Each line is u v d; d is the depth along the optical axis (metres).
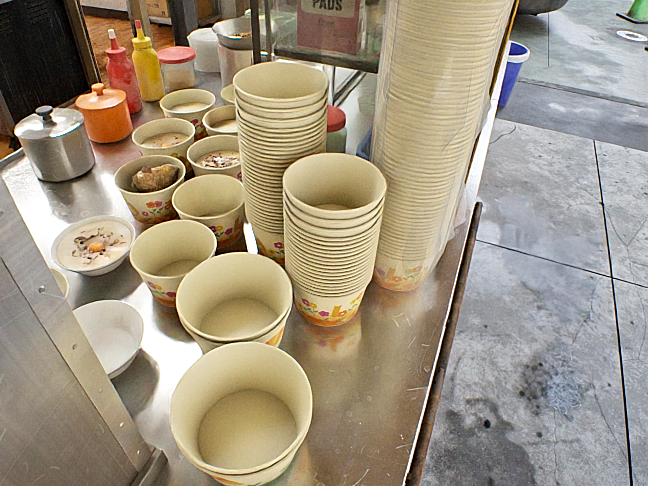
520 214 2.115
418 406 0.553
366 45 1.291
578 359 1.518
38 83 2.336
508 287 1.762
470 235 0.876
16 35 2.142
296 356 0.602
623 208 2.182
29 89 2.297
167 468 0.487
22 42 2.182
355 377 0.581
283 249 0.697
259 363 0.520
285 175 0.532
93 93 0.969
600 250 1.943
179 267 0.711
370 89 1.223
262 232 0.679
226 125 0.976
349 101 1.162
